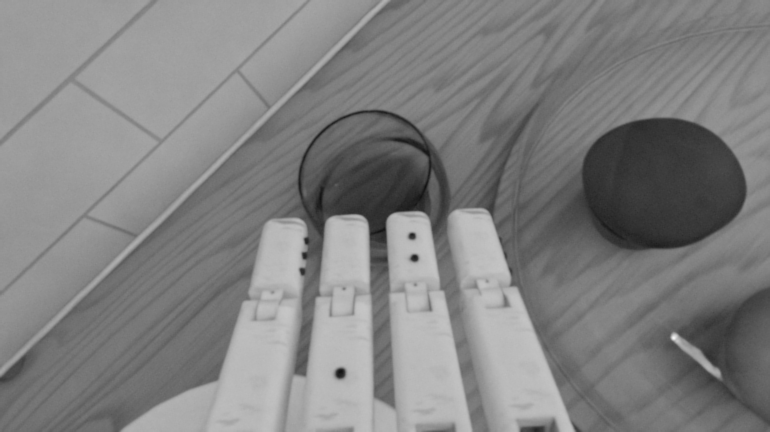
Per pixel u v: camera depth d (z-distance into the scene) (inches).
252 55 13.38
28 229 12.14
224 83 13.34
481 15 14.42
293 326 4.68
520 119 12.95
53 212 12.30
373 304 12.29
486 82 13.61
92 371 13.81
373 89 14.55
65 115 10.91
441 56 14.31
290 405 8.61
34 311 13.99
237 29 12.52
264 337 4.44
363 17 15.37
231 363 4.20
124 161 12.76
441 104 13.75
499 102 13.29
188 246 14.40
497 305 4.80
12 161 10.78
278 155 14.66
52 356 14.34
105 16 10.14
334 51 15.26
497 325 4.43
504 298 4.86
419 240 5.46
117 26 10.43
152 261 14.55
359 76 14.86
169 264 14.36
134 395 13.20
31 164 11.11
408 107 14.01
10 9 8.97
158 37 11.21
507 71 13.55
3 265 12.32
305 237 5.71
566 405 9.86
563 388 9.98
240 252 13.85
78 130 11.34
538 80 13.20
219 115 13.95
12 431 13.83
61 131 11.08
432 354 4.18
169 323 13.68
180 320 13.62
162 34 11.23
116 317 14.21
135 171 13.20
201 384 12.80
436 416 3.68
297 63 14.74
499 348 4.21
